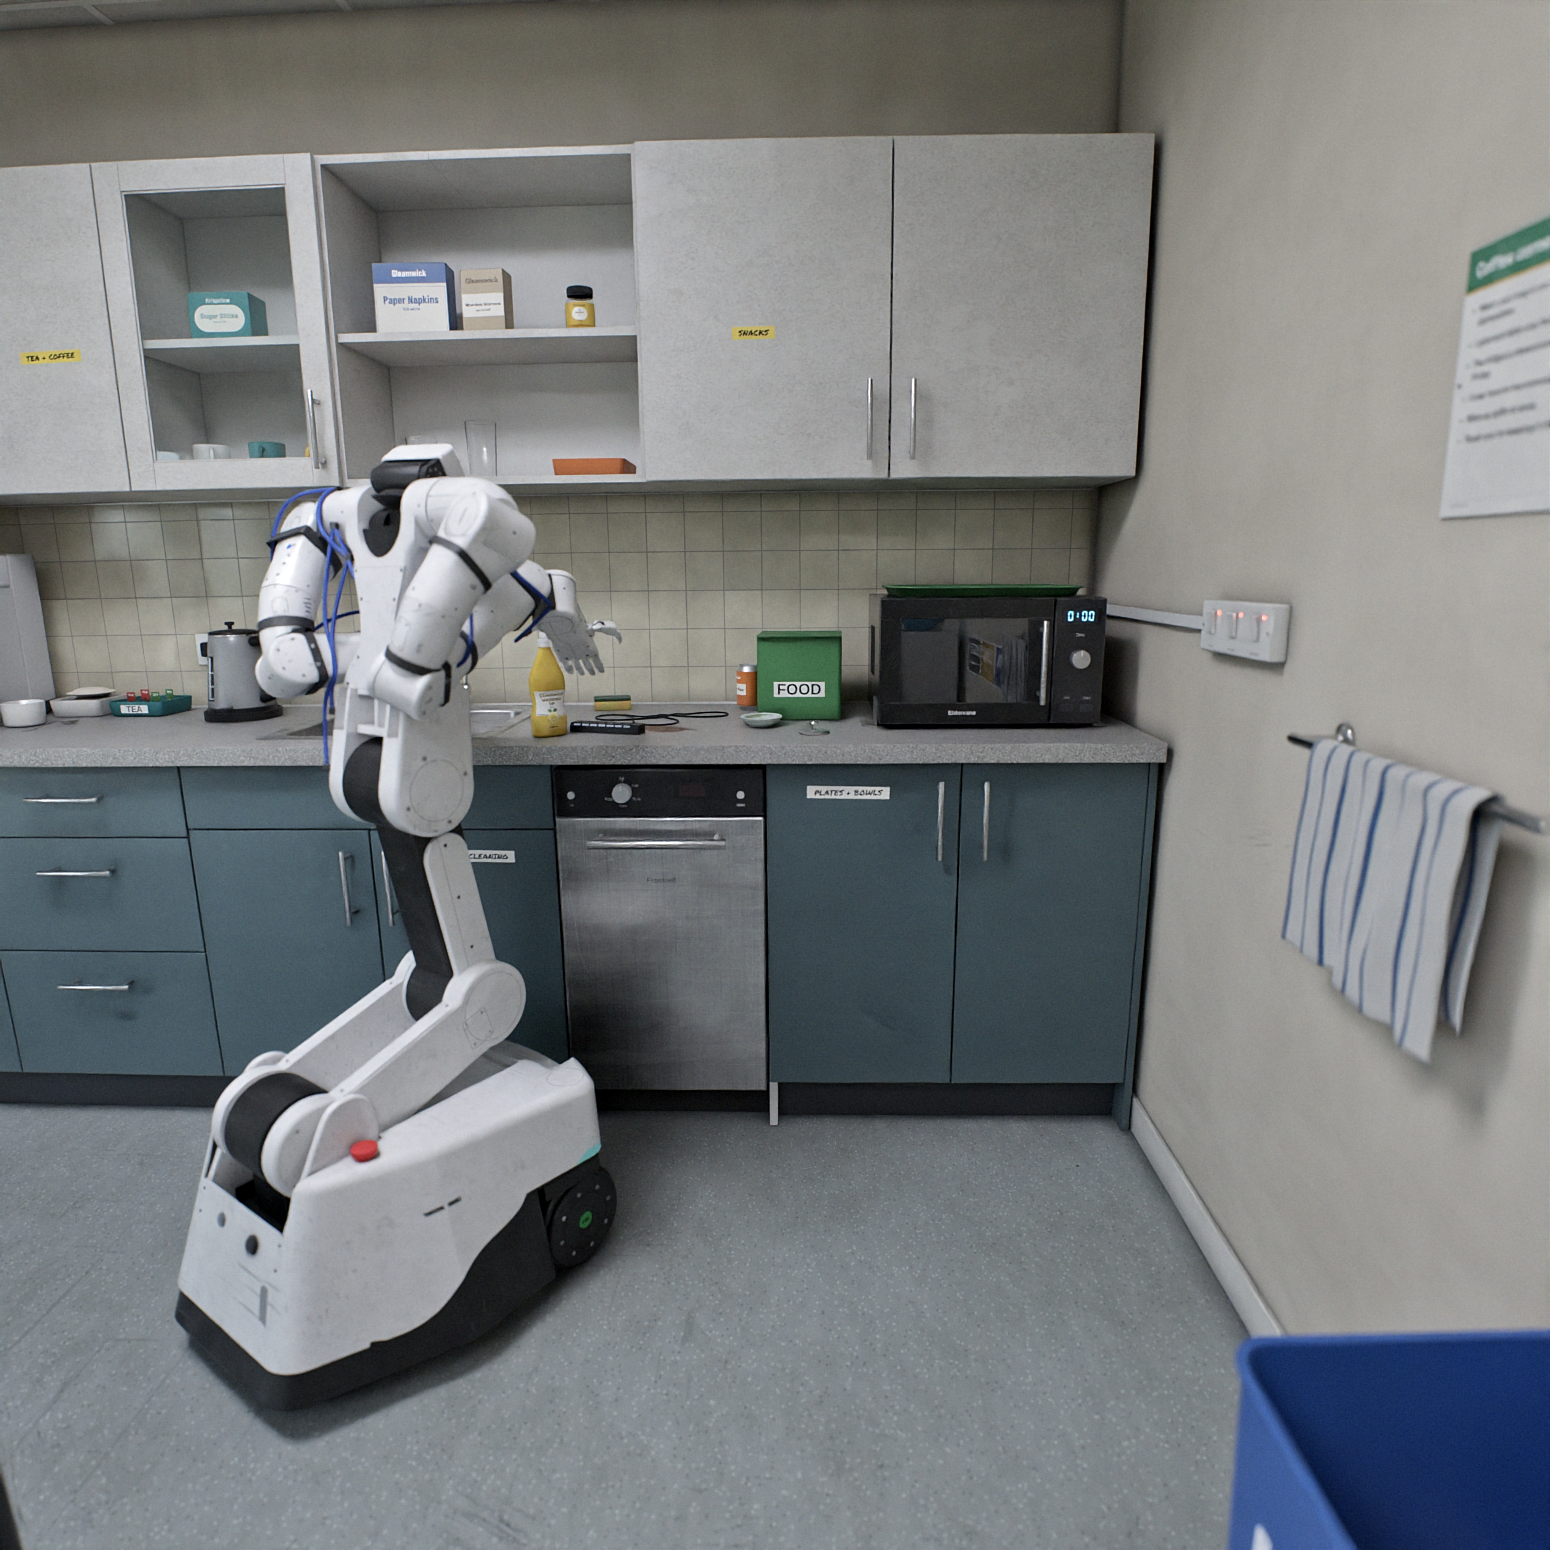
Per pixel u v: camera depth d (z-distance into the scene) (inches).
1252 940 64.30
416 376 95.94
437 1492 52.73
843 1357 61.99
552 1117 65.42
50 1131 87.47
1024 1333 63.74
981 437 84.00
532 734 82.74
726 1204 77.34
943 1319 65.08
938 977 84.00
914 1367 61.12
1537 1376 33.05
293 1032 86.84
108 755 80.08
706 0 88.54
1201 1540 49.54
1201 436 72.07
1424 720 46.23
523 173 84.30
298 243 81.95
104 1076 91.27
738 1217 75.75
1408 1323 47.11
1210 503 70.62
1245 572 65.12
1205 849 71.89
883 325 82.23
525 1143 63.98
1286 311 59.05
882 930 83.19
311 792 81.86
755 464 85.00
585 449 97.07
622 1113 90.53
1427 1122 45.90
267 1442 55.75
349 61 90.39
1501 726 40.99
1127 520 88.75
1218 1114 69.49
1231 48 65.76
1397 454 48.12
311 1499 52.23
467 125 91.39
